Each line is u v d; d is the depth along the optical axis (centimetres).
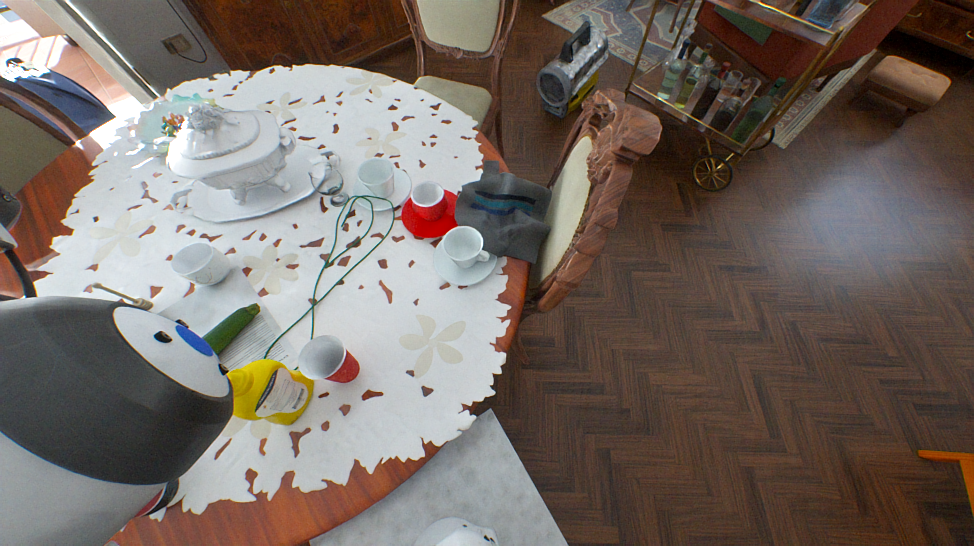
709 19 216.7
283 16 189.9
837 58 198.5
